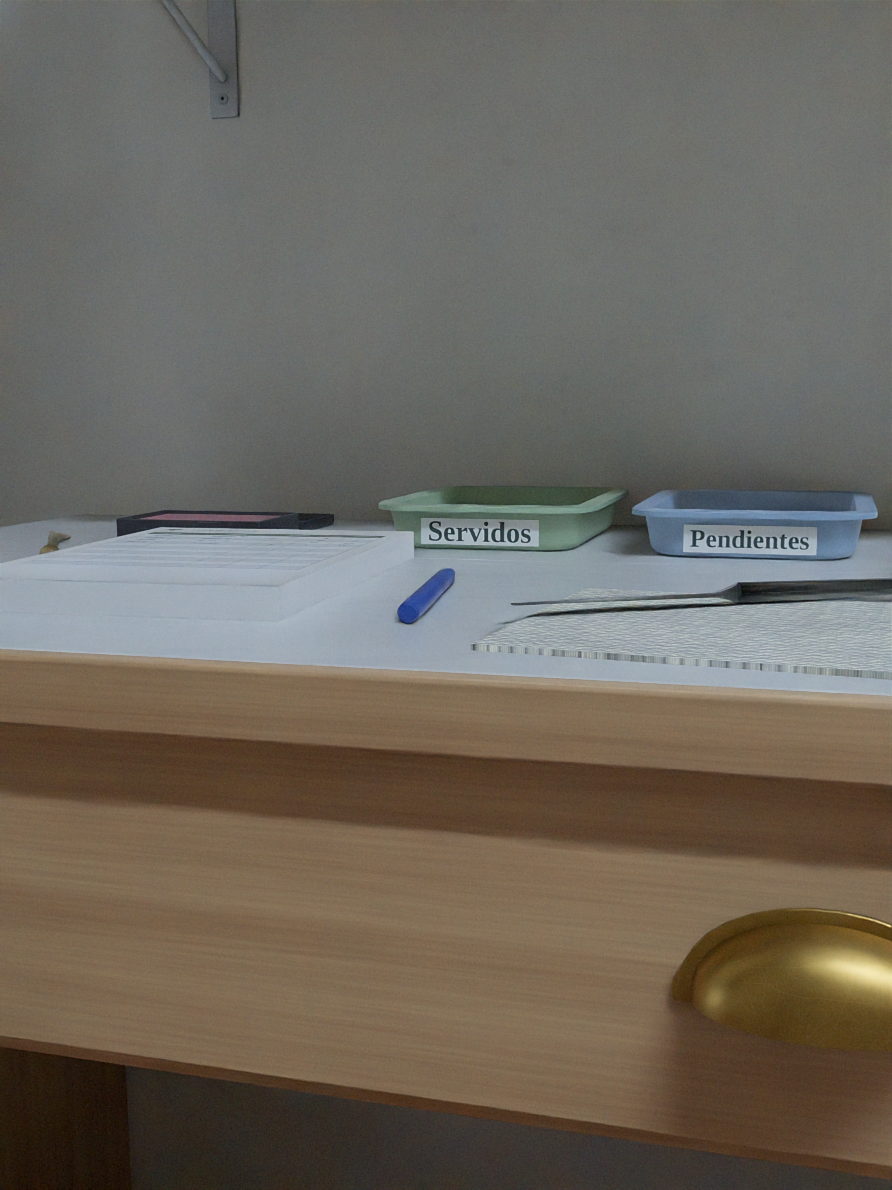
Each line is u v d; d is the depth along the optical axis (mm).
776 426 982
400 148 1030
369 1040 521
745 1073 480
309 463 1090
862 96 933
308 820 515
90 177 1107
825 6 931
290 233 1066
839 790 456
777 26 941
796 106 946
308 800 513
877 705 435
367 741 487
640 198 985
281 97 1051
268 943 528
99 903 547
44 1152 1101
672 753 456
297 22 1038
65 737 540
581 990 493
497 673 483
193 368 1107
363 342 1062
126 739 532
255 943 529
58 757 542
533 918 494
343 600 657
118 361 1125
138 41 1078
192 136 1077
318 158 1050
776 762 446
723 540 802
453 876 501
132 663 511
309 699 491
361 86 1032
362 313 1059
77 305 1128
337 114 1040
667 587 692
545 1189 1128
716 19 952
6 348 1154
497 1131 1133
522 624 568
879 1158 471
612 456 1020
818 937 456
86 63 1093
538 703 467
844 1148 474
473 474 1053
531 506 837
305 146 1051
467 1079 512
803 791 459
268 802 518
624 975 488
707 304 983
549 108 994
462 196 1022
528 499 1011
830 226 951
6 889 559
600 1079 496
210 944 535
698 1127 488
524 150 1004
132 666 511
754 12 944
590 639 532
